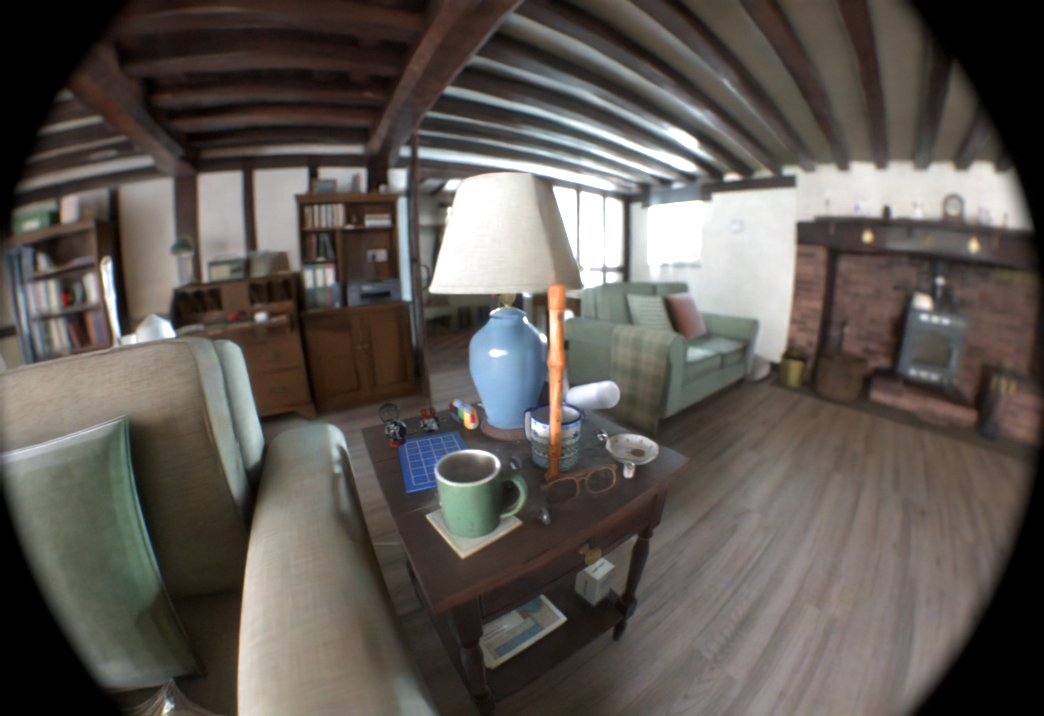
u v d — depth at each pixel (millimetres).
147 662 202
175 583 350
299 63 1047
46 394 238
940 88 623
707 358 1979
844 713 356
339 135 1976
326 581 318
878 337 2471
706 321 2726
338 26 882
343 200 2175
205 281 1924
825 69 973
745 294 3110
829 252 2419
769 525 1072
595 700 572
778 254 2720
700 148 2258
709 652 645
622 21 1029
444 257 556
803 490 1230
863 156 1724
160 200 1576
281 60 985
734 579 868
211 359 450
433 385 2881
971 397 1640
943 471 1042
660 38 1105
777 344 2889
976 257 1193
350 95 1446
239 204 1942
